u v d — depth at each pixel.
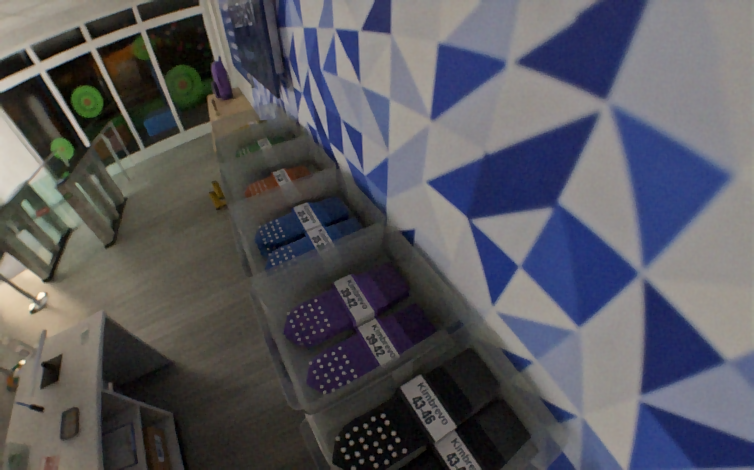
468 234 0.306
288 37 0.544
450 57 0.210
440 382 0.337
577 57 0.120
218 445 1.323
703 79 0.069
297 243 0.503
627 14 0.083
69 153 2.955
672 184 0.102
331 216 0.549
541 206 0.200
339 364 0.394
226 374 1.621
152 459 1.017
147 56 2.845
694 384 0.111
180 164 3.552
